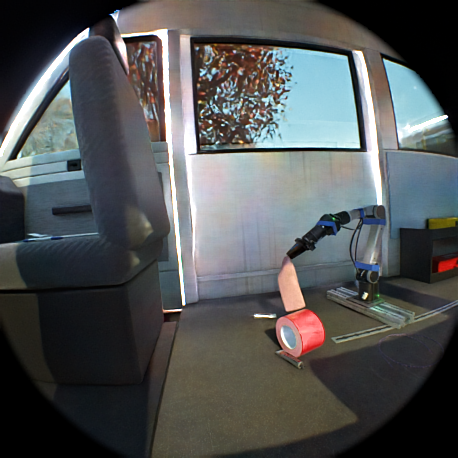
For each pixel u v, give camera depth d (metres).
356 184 1.383
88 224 1.122
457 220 1.222
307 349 0.649
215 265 1.302
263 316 0.974
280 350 0.714
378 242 0.922
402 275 1.349
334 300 1.086
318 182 1.349
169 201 1.179
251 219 1.311
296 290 0.877
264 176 1.305
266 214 1.321
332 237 1.384
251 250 1.324
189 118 1.230
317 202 1.356
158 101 1.151
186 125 1.230
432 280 1.138
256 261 1.332
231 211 1.294
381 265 1.446
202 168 1.257
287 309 0.892
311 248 0.811
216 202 1.279
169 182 1.172
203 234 1.282
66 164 1.098
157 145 1.152
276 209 1.326
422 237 1.182
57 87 1.062
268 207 1.320
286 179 1.322
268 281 1.349
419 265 1.212
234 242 1.308
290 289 0.881
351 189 1.380
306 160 1.330
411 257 1.271
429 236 1.132
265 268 1.342
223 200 1.284
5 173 1.047
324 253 1.384
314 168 1.340
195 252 1.283
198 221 1.274
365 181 1.390
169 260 1.199
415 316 0.812
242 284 1.330
